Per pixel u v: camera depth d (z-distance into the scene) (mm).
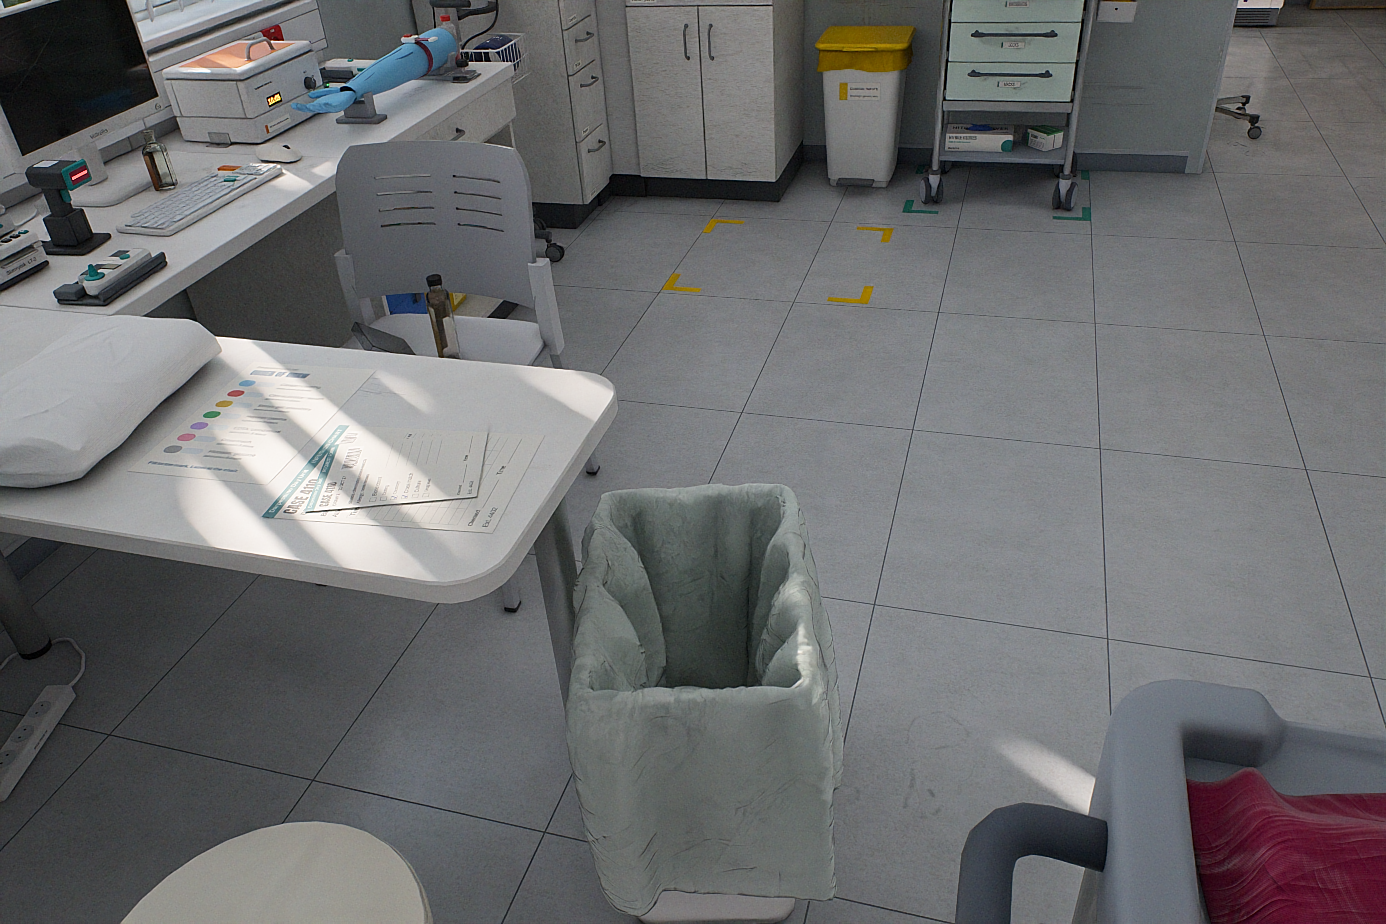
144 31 2663
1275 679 1931
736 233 3837
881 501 2452
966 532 2338
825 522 2400
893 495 2468
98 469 1399
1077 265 3431
